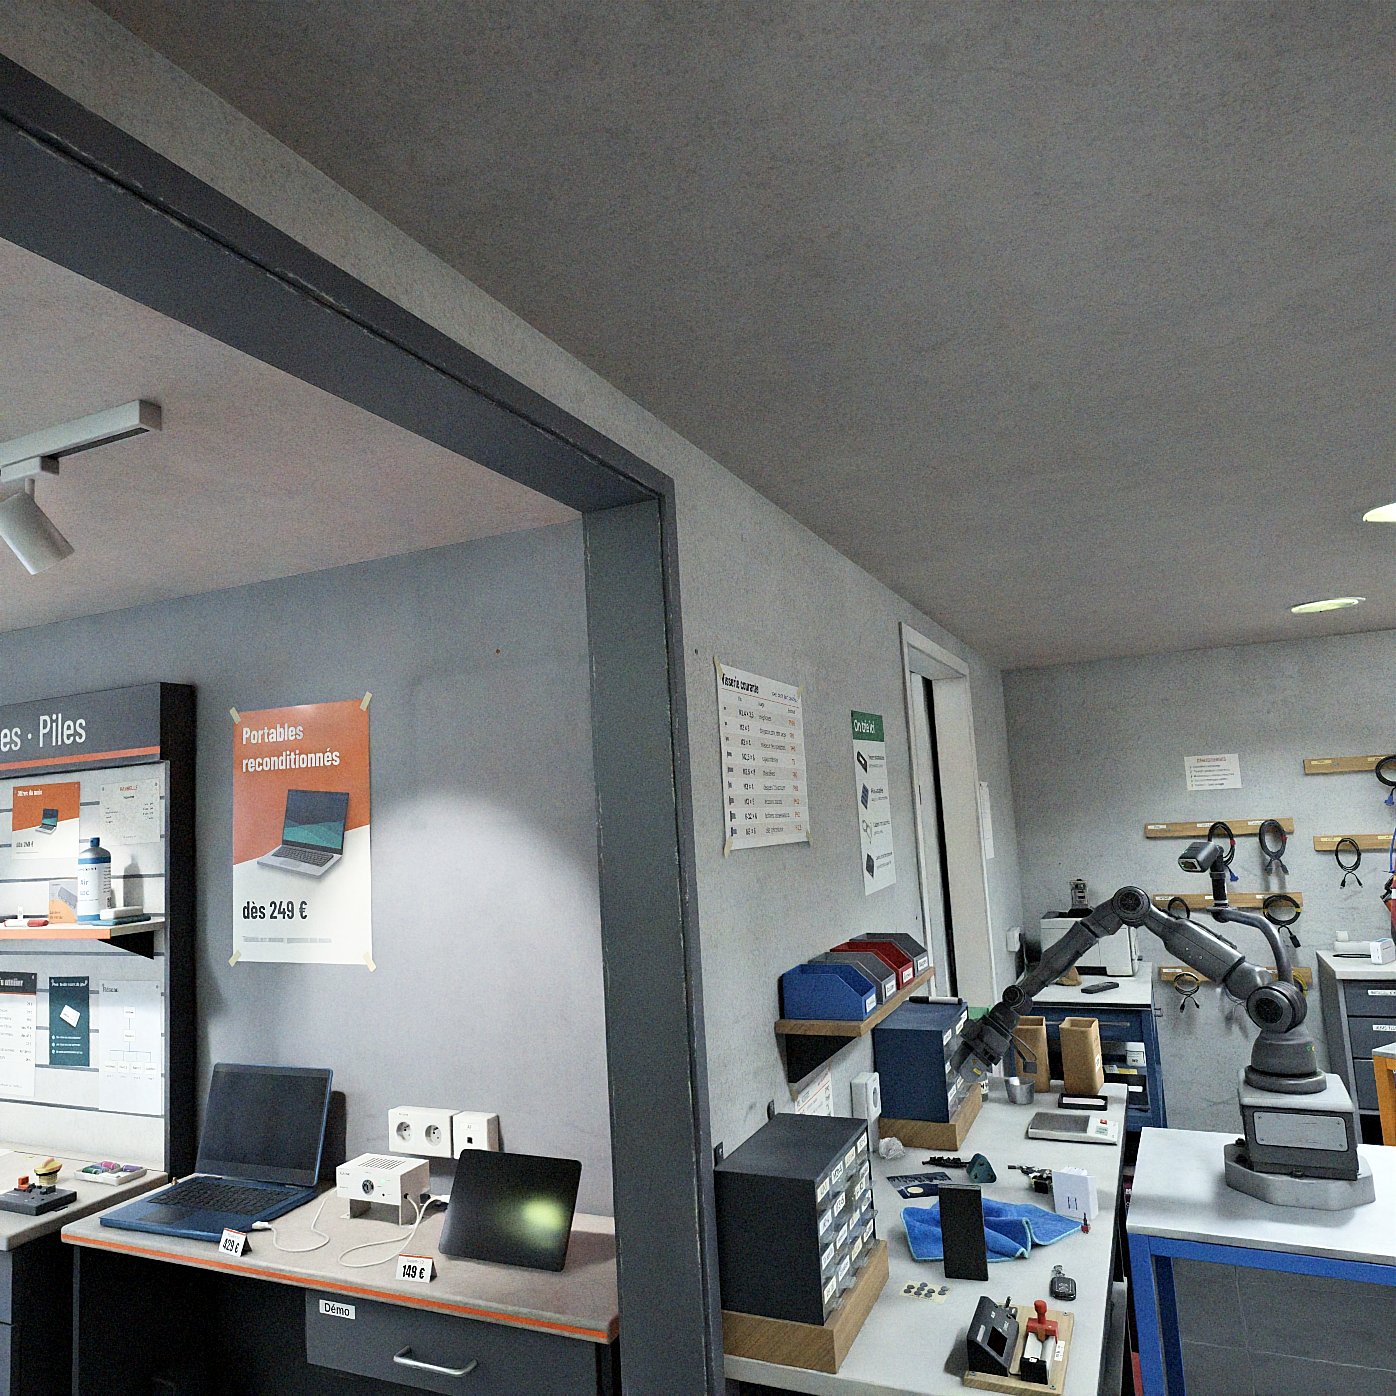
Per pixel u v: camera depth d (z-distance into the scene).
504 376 1.121
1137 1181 1.896
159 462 1.572
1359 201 1.042
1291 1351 2.882
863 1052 2.155
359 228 0.941
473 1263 1.669
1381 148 0.955
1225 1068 4.320
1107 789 4.599
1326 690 4.273
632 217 0.998
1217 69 0.837
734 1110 1.518
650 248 1.054
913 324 1.256
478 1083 1.989
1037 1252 1.638
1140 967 4.268
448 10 0.731
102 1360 1.955
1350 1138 1.726
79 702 2.428
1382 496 2.161
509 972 1.979
